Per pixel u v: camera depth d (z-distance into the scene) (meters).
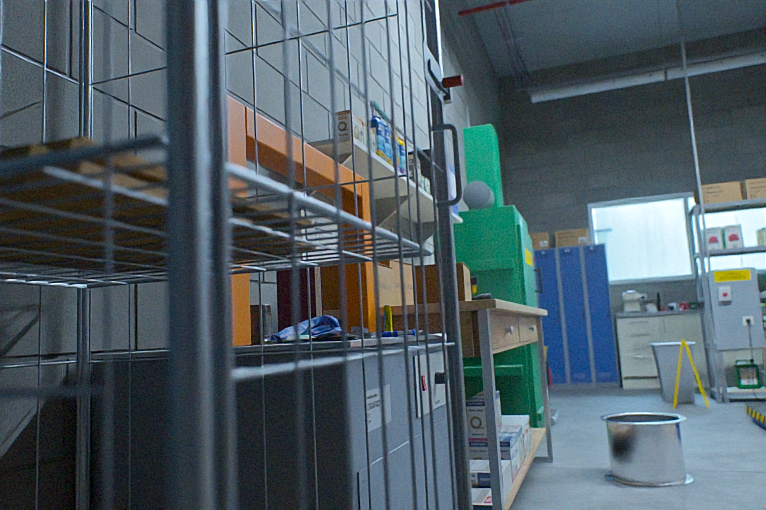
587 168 8.298
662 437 3.054
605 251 7.681
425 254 1.031
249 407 1.170
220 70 0.397
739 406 5.489
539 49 8.028
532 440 3.293
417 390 1.520
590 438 4.336
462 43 6.198
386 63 3.633
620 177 8.146
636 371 7.314
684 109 7.976
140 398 1.254
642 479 3.050
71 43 1.358
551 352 7.769
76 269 0.980
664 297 7.824
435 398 1.673
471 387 4.073
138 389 1.258
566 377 7.689
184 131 0.366
